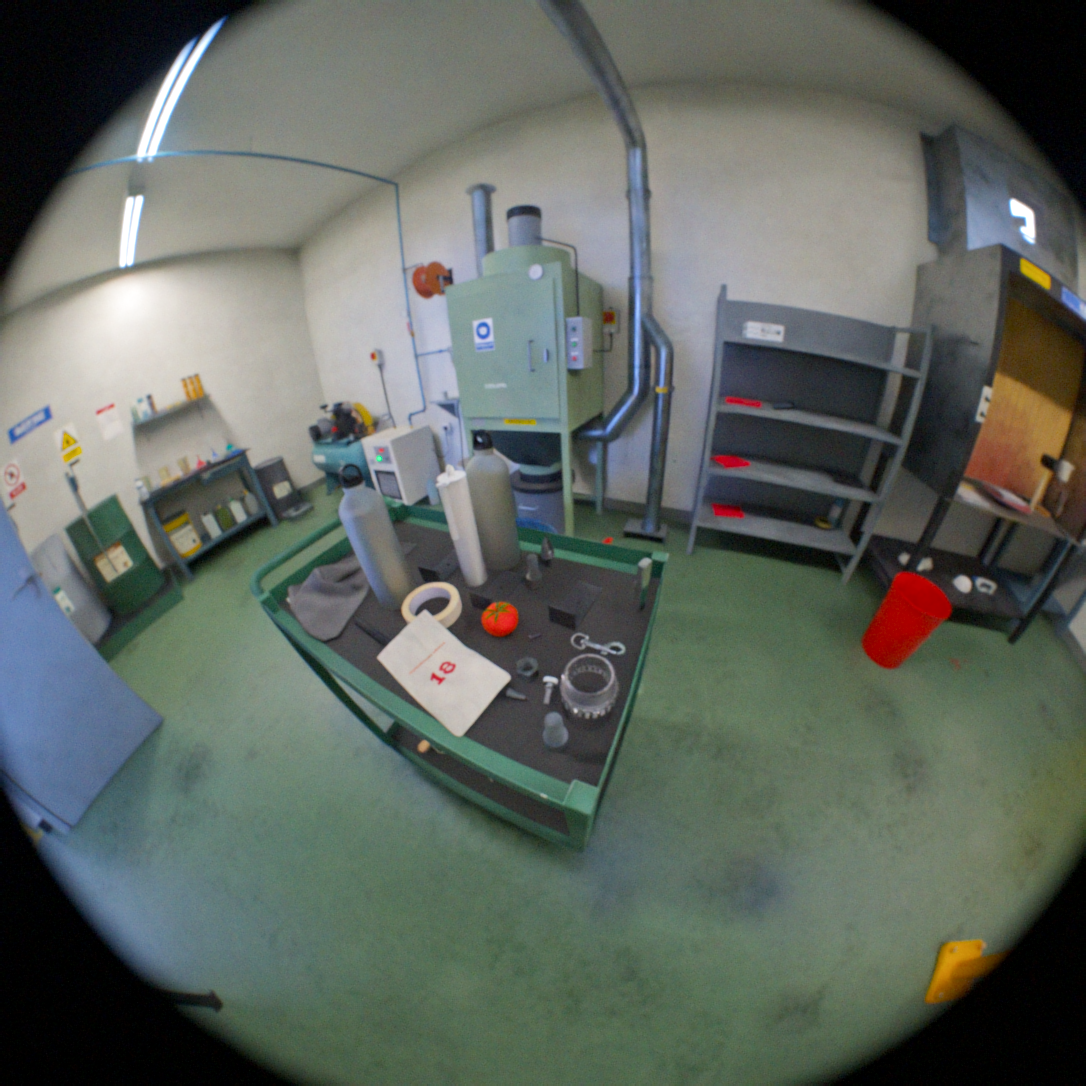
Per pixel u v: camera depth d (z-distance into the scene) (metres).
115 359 1.015
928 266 0.729
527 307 1.271
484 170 1.421
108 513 1.080
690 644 1.371
